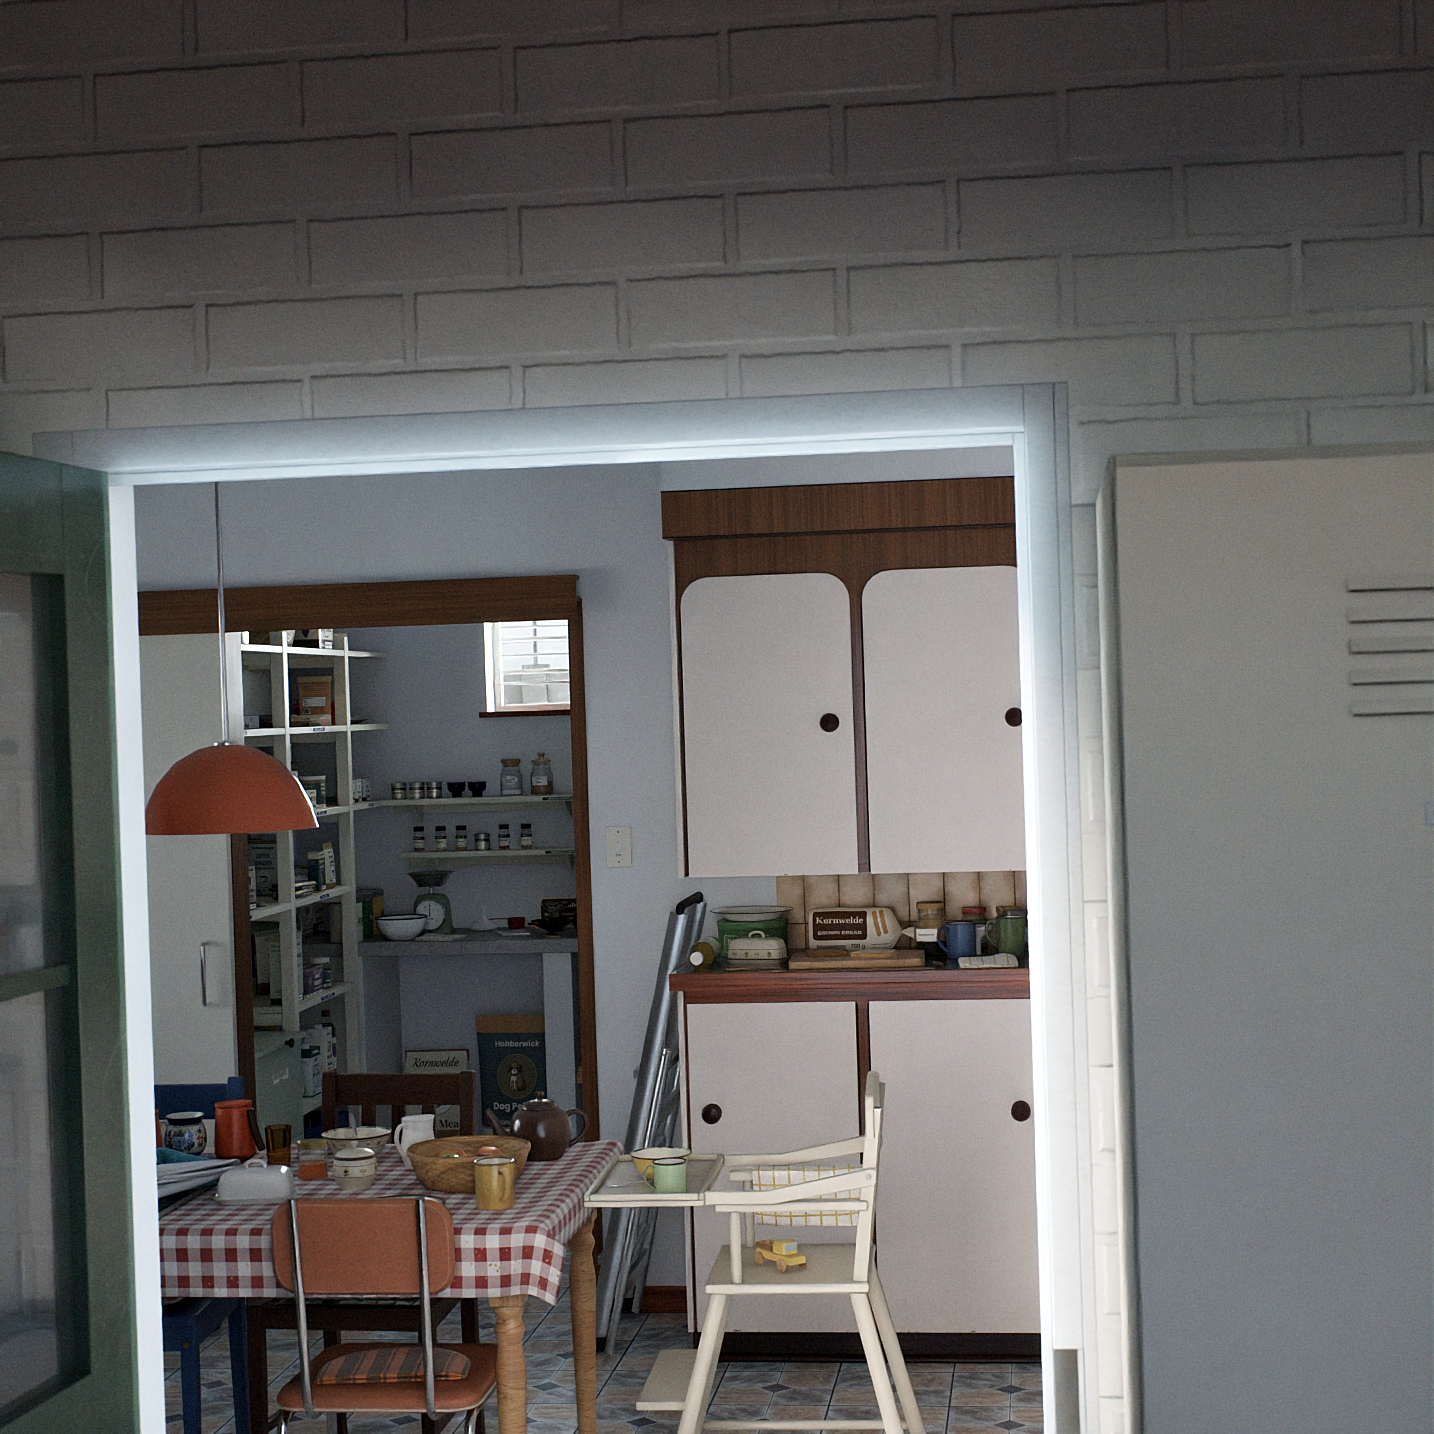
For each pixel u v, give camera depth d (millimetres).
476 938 9036
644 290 2527
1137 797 1957
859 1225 4835
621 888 6948
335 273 2571
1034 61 2470
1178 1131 1956
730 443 2541
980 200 2479
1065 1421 2481
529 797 9292
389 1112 9329
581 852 6959
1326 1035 1940
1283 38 2437
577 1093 8958
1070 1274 2479
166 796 5034
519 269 2544
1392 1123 1934
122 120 2601
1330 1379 1942
